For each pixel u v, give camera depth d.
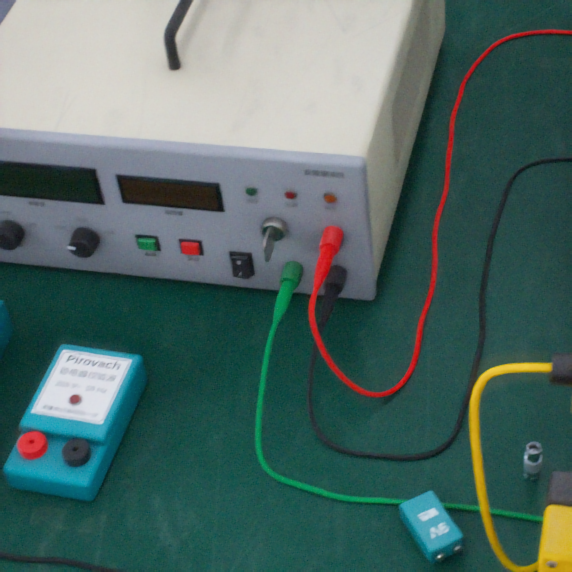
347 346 1.031
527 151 1.168
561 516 0.719
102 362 1.001
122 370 0.994
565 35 1.280
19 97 1.047
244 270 1.047
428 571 0.885
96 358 1.005
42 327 1.078
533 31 1.284
